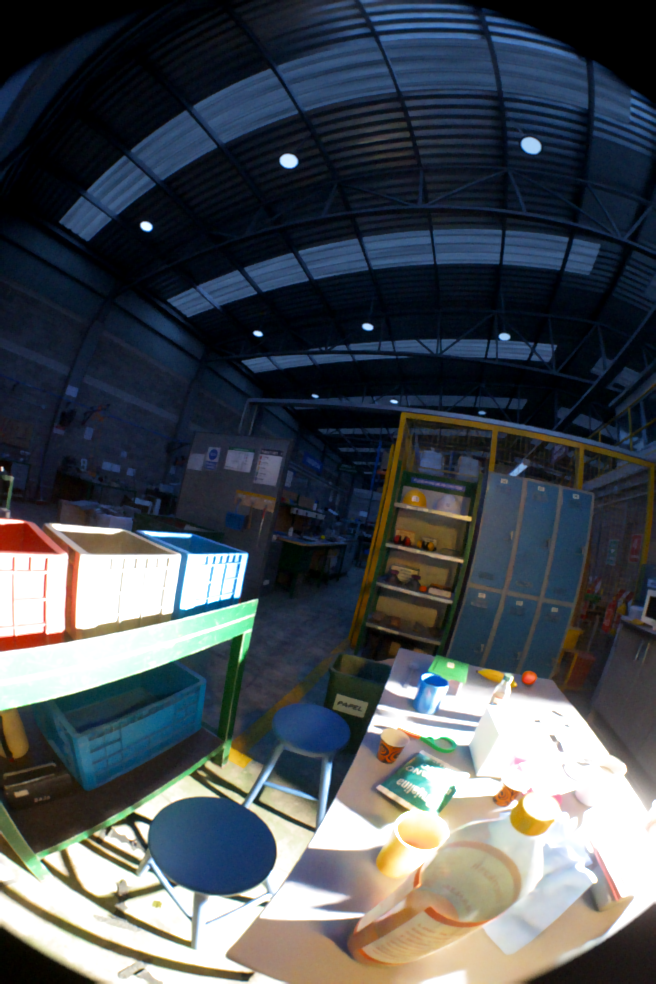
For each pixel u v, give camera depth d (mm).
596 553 2818
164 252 5059
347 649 2717
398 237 4717
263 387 12868
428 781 371
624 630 1394
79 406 6124
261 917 118
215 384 10492
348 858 231
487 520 1979
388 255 5296
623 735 900
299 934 97
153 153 2525
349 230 4724
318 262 5774
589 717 1387
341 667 1517
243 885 268
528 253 4038
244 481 3437
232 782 923
